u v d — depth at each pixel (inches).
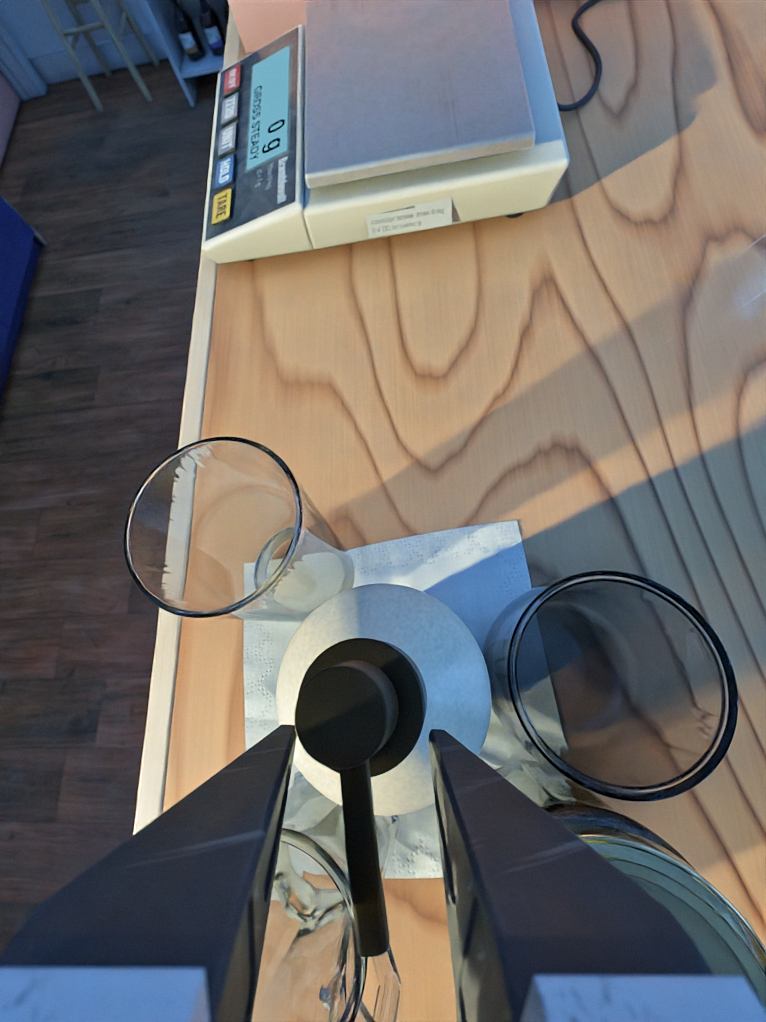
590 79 14.20
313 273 13.55
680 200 12.39
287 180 12.36
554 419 11.07
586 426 10.90
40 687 52.23
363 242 13.61
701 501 10.00
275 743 3.85
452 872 3.18
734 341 10.97
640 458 10.48
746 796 8.36
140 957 1.99
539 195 12.12
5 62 82.47
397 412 11.76
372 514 11.04
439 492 10.95
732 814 8.31
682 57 13.90
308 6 13.52
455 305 12.47
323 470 11.58
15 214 68.33
